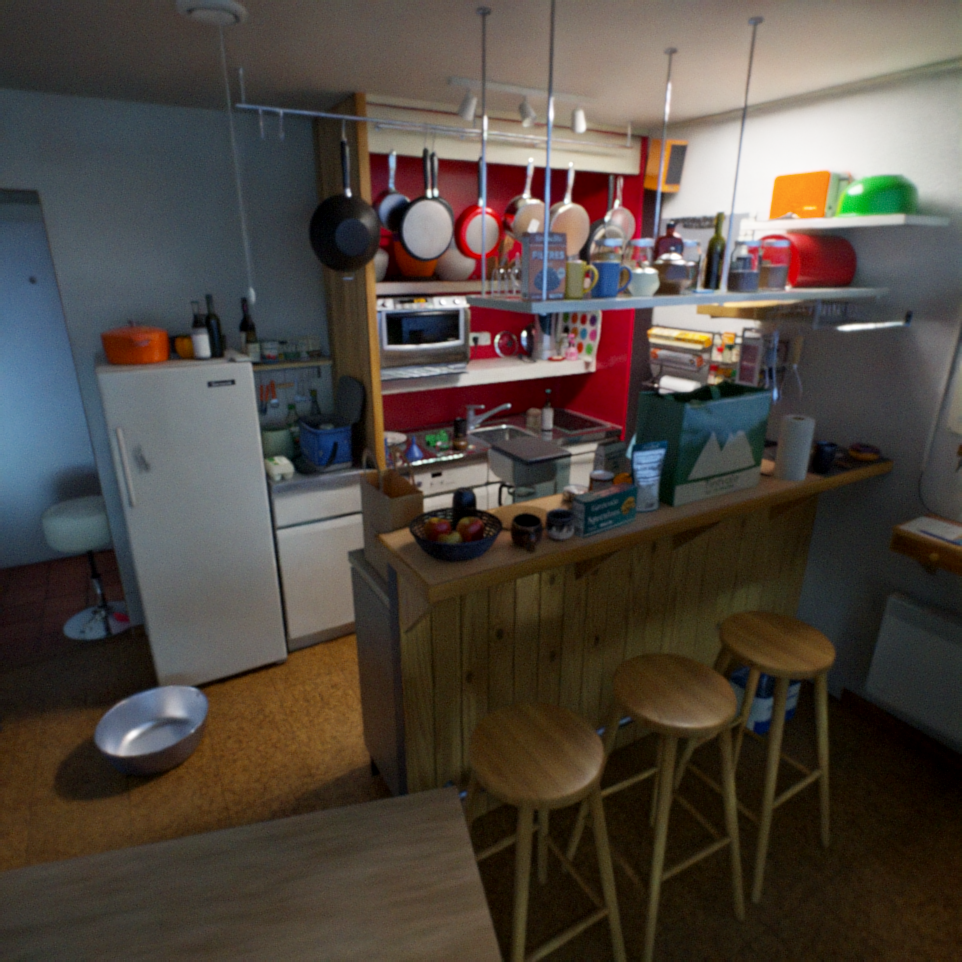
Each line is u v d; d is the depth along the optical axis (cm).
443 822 129.7
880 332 238.9
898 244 228.6
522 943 142.8
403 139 262.5
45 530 306.9
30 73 220.5
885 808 224.0
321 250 247.4
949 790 231.5
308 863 120.9
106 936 108.0
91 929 109.1
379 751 222.3
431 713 195.4
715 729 155.5
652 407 197.3
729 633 193.2
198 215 284.4
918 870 201.3
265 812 222.4
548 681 218.2
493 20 171.0
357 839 125.9
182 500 256.1
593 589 216.1
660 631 242.1
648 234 328.9
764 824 186.5
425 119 264.6
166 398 242.3
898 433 239.4
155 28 177.0
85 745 252.8
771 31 179.3
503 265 334.3
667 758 158.3
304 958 104.6
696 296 185.6
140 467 244.7
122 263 275.3
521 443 220.9
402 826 128.8
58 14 166.7
